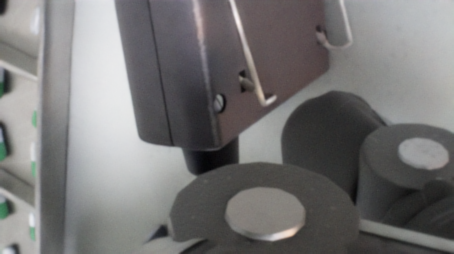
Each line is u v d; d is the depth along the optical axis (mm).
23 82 280
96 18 255
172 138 173
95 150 278
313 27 201
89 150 280
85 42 261
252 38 176
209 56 163
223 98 170
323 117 132
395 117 209
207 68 163
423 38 197
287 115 228
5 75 284
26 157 295
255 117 180
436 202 111
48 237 295
